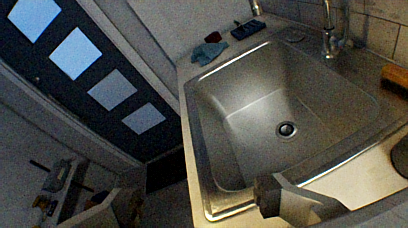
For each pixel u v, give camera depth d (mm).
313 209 52
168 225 1246
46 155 1231
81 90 1174
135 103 1370
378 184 199
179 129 1674
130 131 1561
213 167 390
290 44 543
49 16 798
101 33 954
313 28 544
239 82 720
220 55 743
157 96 1373
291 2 576
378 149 228
